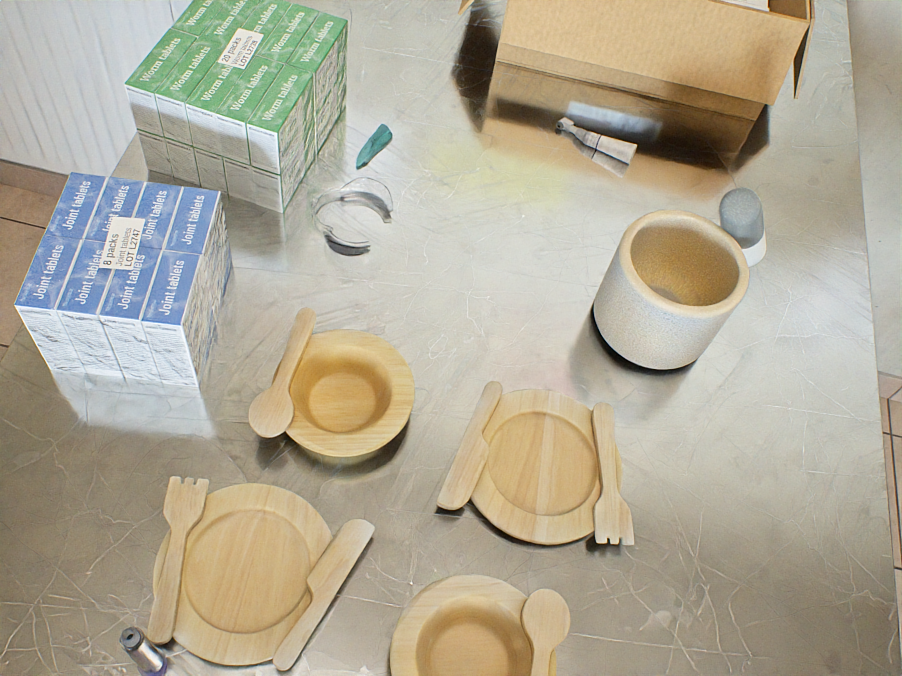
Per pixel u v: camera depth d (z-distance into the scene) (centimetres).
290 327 73.7
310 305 75.2
